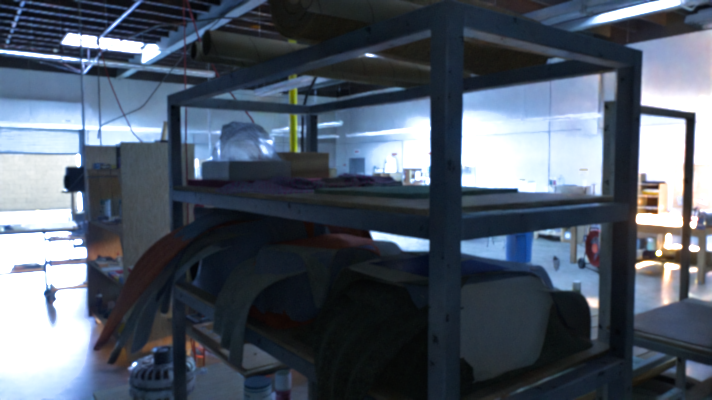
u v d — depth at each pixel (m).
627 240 1.205
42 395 4.316
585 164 13.030
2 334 5.890
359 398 1.002
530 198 1.147
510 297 1.122
